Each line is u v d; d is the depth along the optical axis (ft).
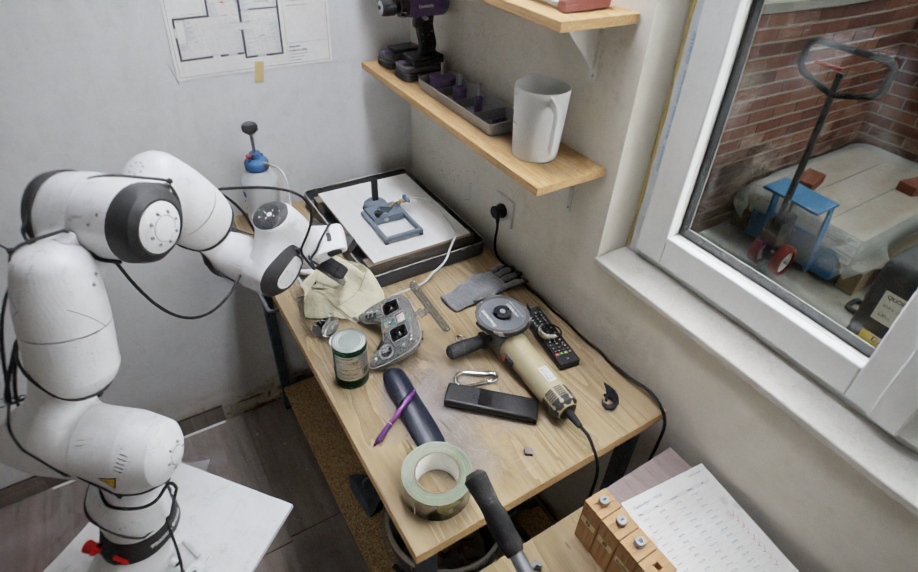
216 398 6.756
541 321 4.429
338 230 3.965
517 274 4.878
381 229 5.139
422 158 6.131
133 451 2.410
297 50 5.044
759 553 3.276
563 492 5.648
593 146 3.822
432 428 3.587
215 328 6.204
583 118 3.824
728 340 3.465
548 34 3.872
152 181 2.517
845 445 2.867
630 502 3.517
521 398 3.799
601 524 3.150
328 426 6.510
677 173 3.560
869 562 2.946
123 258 2.288
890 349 2.738
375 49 5.439
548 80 3.766
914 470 2.766
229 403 6.911
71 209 2.237
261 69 4.965
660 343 3.836
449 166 5.656
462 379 4.004
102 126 4.521
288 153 5.544
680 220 3.758
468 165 5.327
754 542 3.330
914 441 2.769
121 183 2.300
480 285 4.731
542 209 4.527
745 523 3.427
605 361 4.214
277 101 5.205
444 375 4.025
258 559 3.264
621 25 3.151
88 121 4.443
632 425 3.760
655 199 3.777
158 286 5.567
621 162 3.666
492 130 4.055
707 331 3.521
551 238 4.539
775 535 3.444
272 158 5.483
